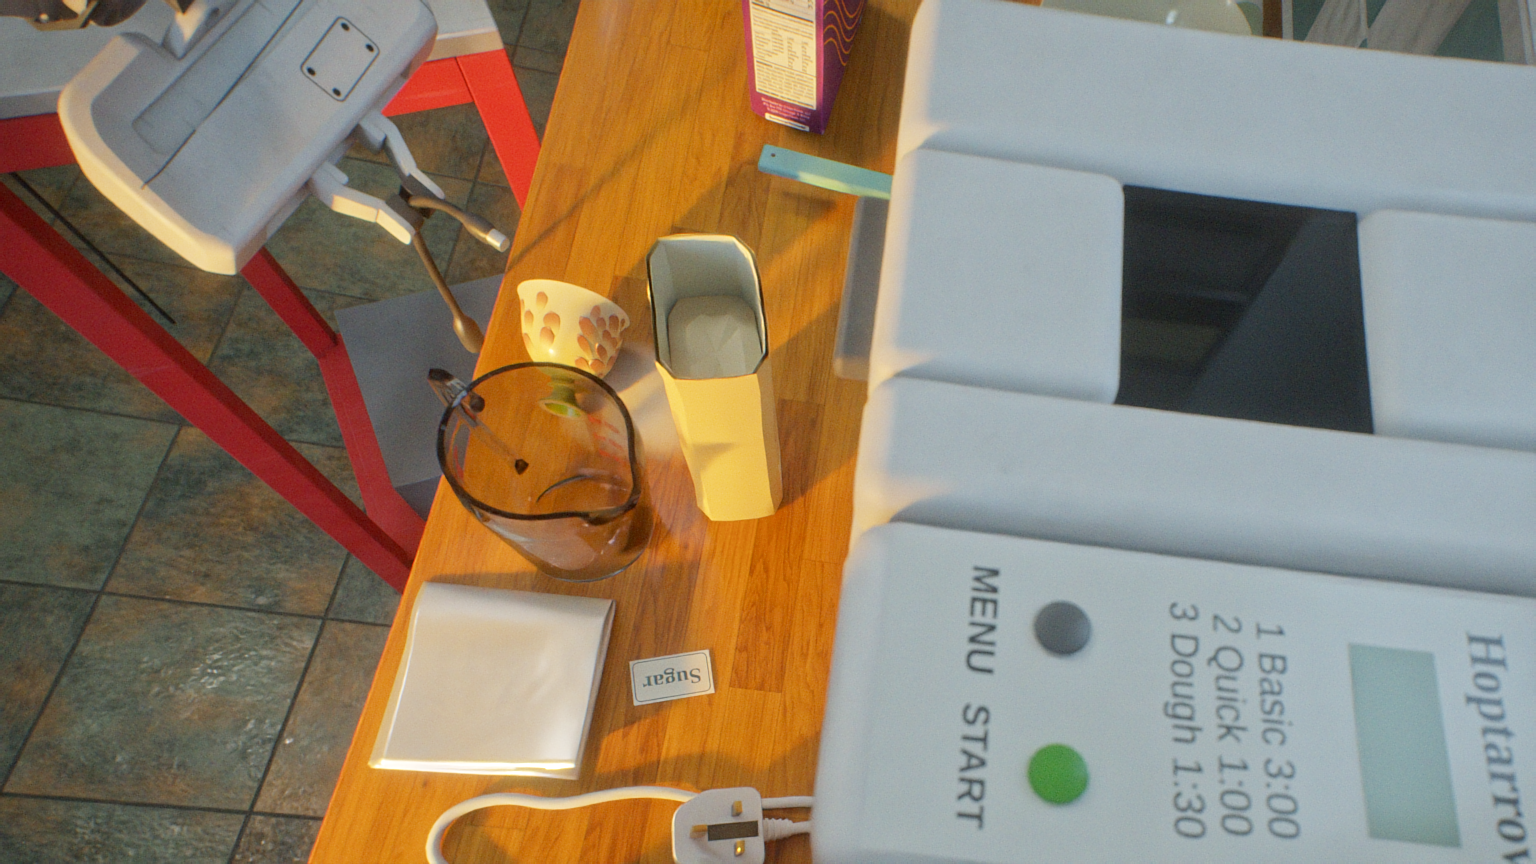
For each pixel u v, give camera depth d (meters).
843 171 0.648
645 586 0.555
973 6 0.343
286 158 0.471
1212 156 0.328
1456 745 0.255
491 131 0.757
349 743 1.391
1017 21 0.343
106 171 0.430
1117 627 0.258
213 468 1.531
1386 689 0.258
